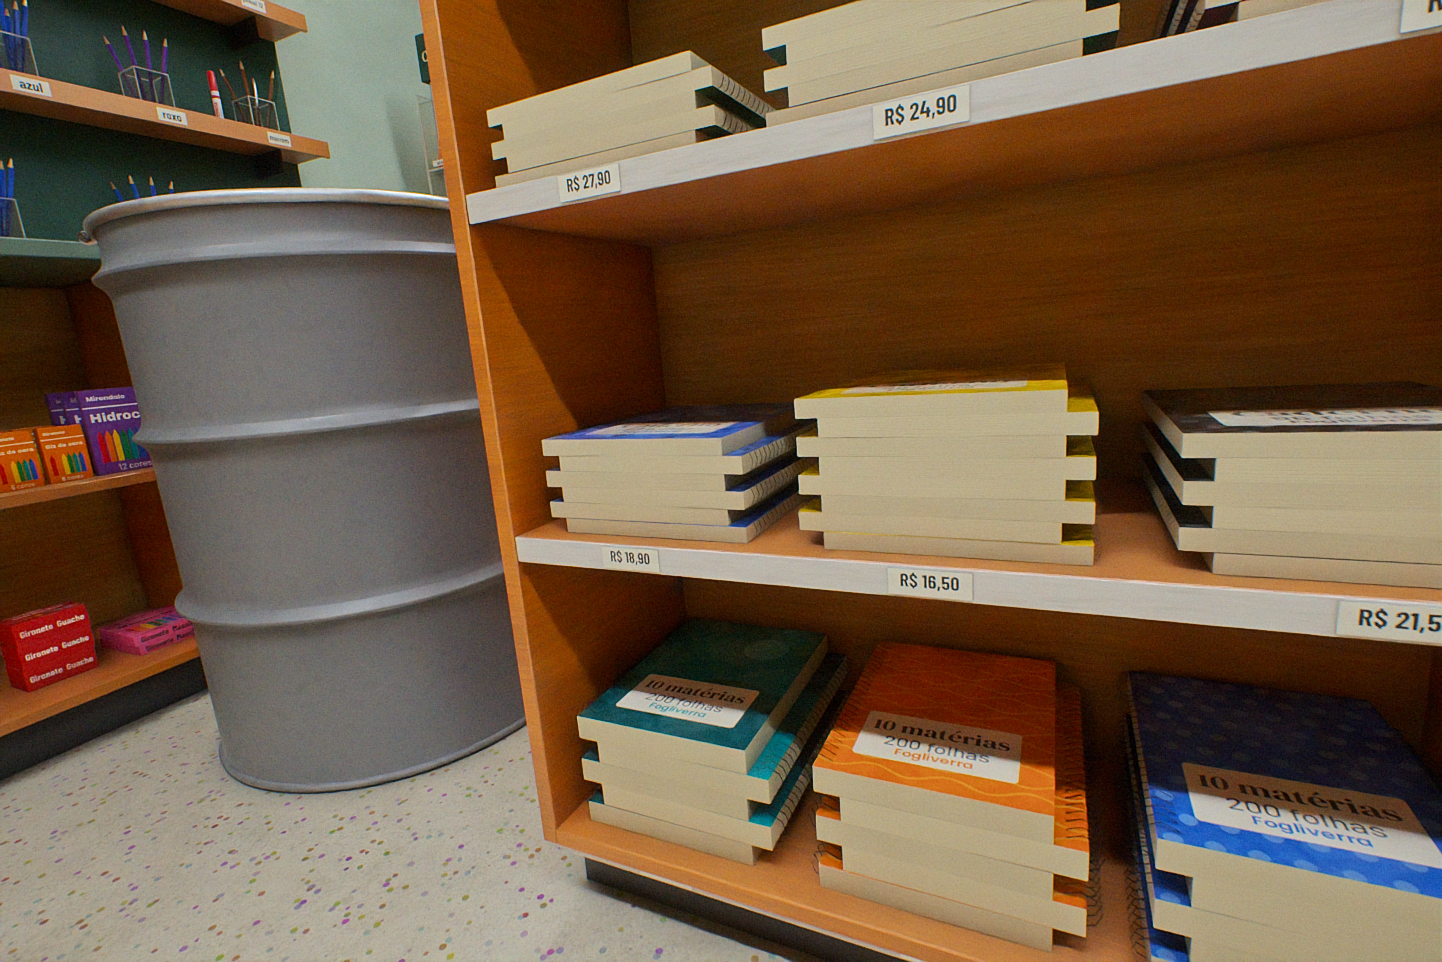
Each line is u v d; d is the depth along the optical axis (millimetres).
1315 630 424
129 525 1602
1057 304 732
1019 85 431
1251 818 528
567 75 767
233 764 1120
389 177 2258
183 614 1054
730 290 890
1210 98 447
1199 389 665
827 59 490
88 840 990
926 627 872
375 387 982
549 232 745
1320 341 645
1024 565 509
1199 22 414
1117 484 715
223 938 797
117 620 1577
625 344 879
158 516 1535
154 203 882
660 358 956
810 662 847
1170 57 396
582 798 814
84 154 1538
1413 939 458
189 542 1020
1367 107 503
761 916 731
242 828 988
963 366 787
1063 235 716
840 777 625
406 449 1016
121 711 1311
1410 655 666
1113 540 547
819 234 826
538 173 615
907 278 793
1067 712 732
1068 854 549
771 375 891
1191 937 522
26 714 1153
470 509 1093
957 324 780
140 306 942
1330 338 641
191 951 783
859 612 908
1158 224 679
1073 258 717
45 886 905
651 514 655
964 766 617
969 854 586
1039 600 492
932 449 527
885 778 610
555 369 758
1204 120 502
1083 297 721
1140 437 694
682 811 718
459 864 883
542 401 739
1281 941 494
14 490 1194
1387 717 684
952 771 612
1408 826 508
